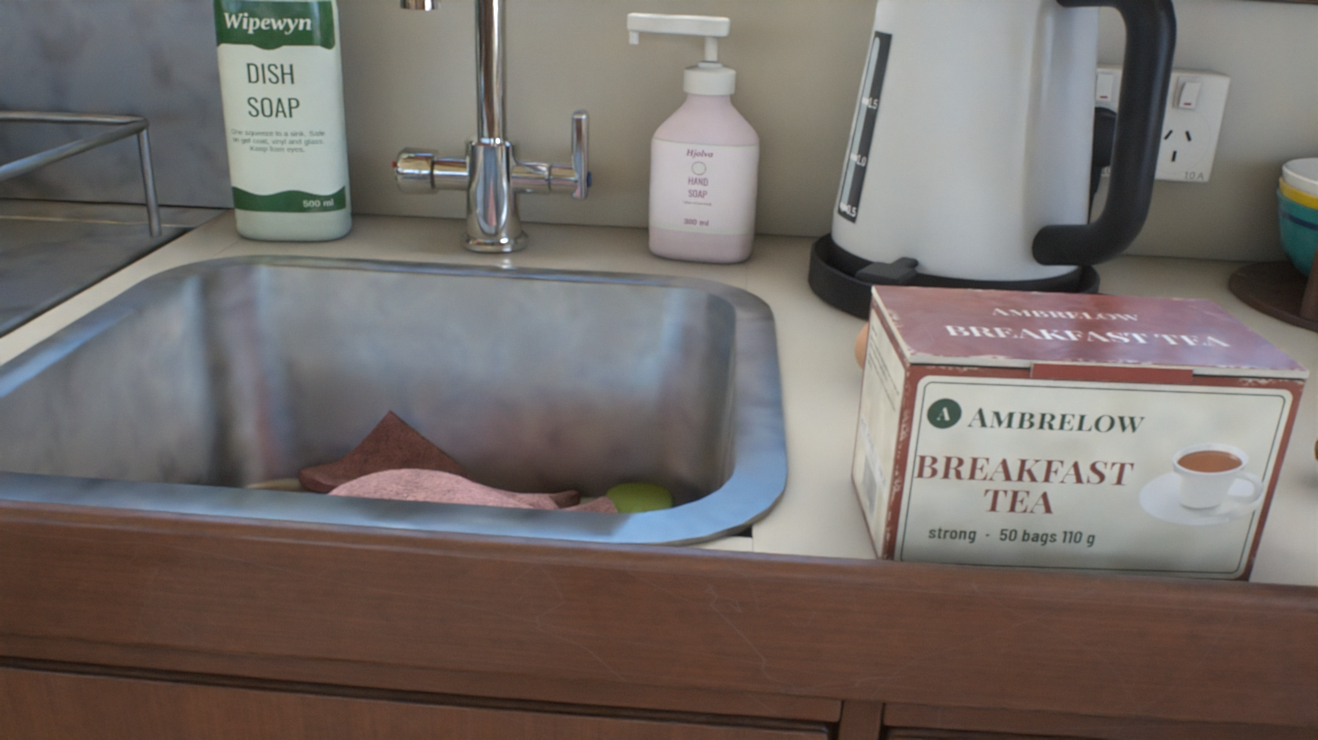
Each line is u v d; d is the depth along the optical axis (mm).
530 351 706
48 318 600
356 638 382
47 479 425
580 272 704
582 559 364
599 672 380
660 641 373
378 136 809
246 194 741
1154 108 539
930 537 383
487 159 725
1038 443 368
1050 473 373
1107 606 357
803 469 464
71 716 418
